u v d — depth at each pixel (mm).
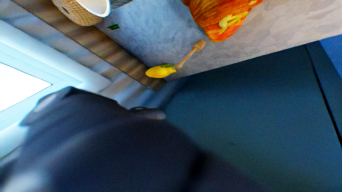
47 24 251
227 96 245
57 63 248
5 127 206
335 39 524
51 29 259
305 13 94
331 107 121
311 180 91
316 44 204
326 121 113
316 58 181
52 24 232
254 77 239
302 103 140
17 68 236
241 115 183
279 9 99
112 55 303
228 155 147
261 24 116
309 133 114
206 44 174
